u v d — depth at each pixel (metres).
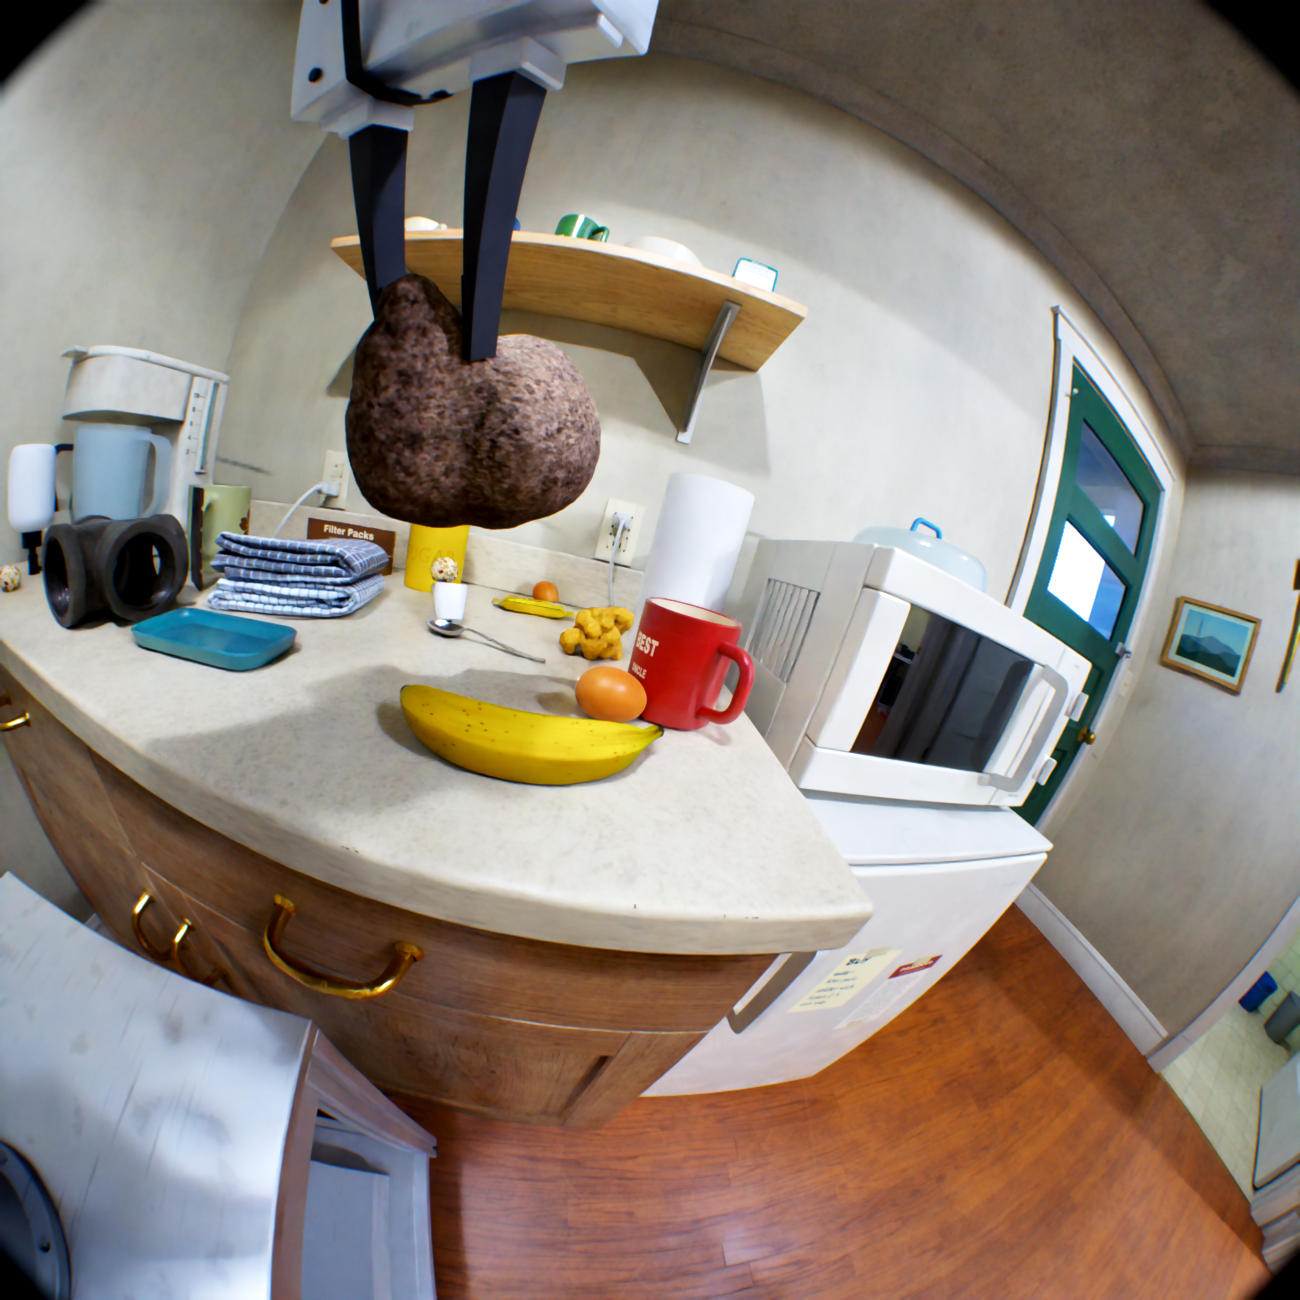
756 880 0.166
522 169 0.062
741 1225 0.280
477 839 0.147
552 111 0.314
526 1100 0.326
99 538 0.124
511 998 0.203
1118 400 0.551
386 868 0.122
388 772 0.165
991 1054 0.592
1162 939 0.520
